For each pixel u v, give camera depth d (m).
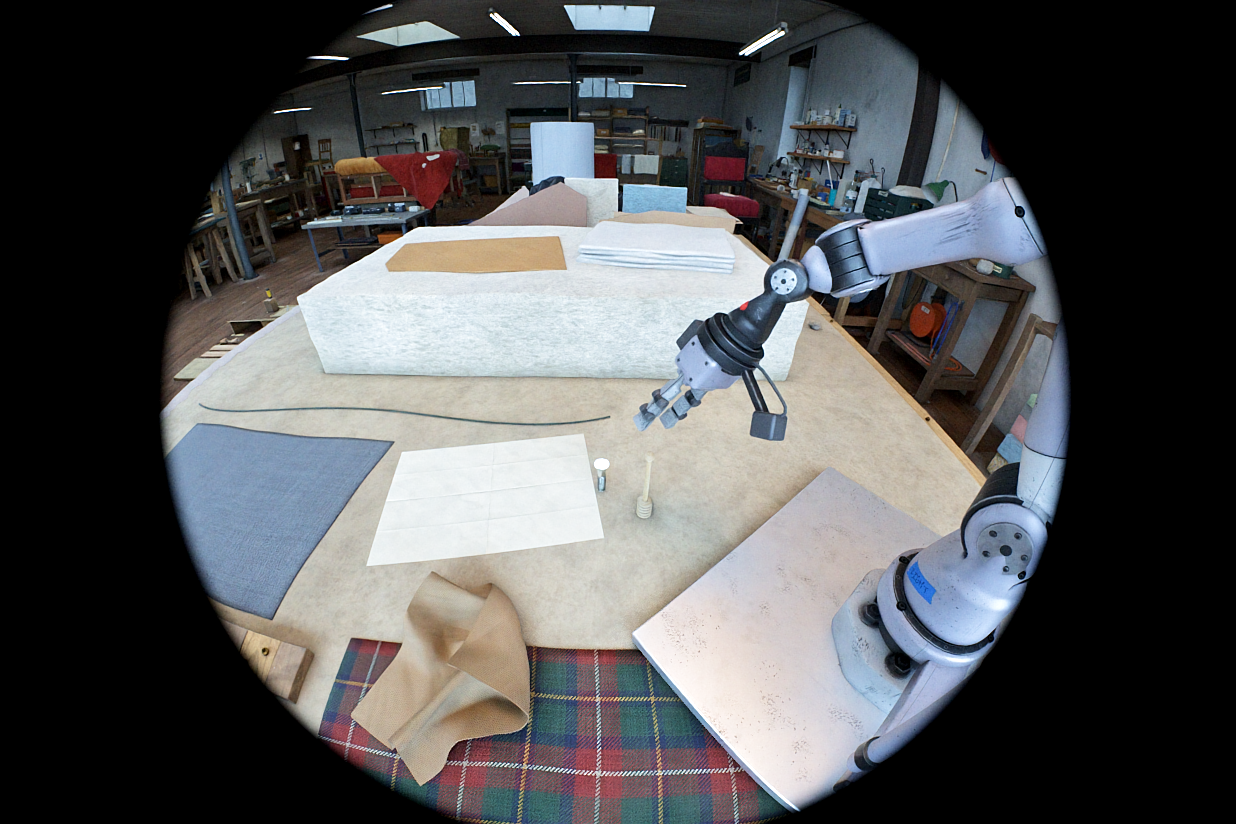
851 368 0.886
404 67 7.957
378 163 4.998
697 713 0.328
